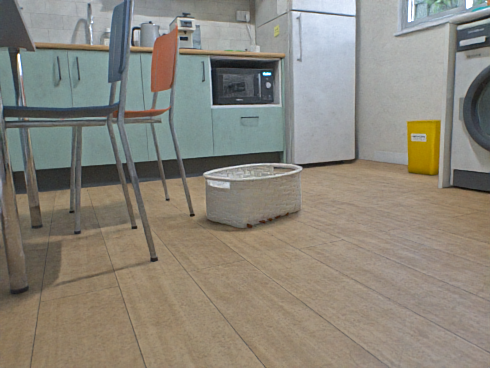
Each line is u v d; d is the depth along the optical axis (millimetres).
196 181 2640
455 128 2054
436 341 711
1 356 710
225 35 3338
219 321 807
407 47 3014
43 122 1014
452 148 2082
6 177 930
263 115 2965
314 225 1488
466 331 739
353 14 3100
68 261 1188
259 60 2957
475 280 959
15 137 2280
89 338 759
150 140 2621
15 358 702
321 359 670
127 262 1163
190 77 2682
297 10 2893
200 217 1668
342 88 3148
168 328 786
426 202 1801
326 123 3125
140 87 2547
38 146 2337
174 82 1627
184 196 2137
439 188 2117
